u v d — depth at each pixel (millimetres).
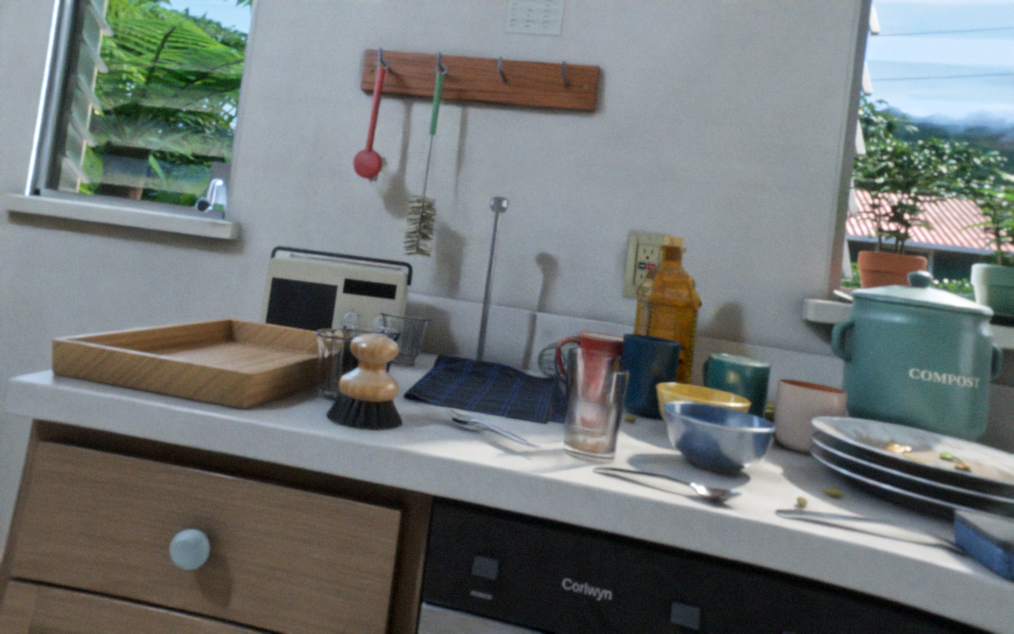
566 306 1362
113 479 835
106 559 829
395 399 966
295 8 1519
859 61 1346
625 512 704
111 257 1559
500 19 1430
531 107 1404
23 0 1650
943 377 982
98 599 827
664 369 1055
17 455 1565
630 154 1359
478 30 1437
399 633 778
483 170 1413
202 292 1512
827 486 833
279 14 1525
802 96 1308
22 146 1623
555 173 1385
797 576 697
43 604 839
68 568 837
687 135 1342
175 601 809
